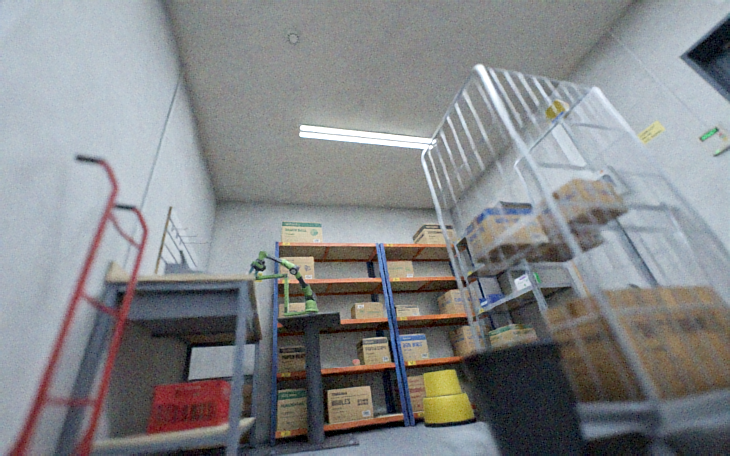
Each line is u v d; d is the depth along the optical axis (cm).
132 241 120.6
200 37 219.7
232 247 361.0
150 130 181.1
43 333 99.8
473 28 234.0
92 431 94.4
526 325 293.3
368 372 322.3
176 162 229.1
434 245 373.2
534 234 150.6
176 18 207.6
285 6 208.2
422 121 310.2
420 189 414.6
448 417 232.3
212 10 205.7
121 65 145.8
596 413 90.7
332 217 415.2
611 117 241.7
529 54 257.6
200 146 298.9
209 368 292.6
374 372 324.4
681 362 93.3
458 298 347.0
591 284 93.5
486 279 382.7
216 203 384.6
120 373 151.2
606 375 99.1
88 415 125.1
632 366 81.9
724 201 178.2
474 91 284.8
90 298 93.9
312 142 319.8
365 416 265.8
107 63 133.8
